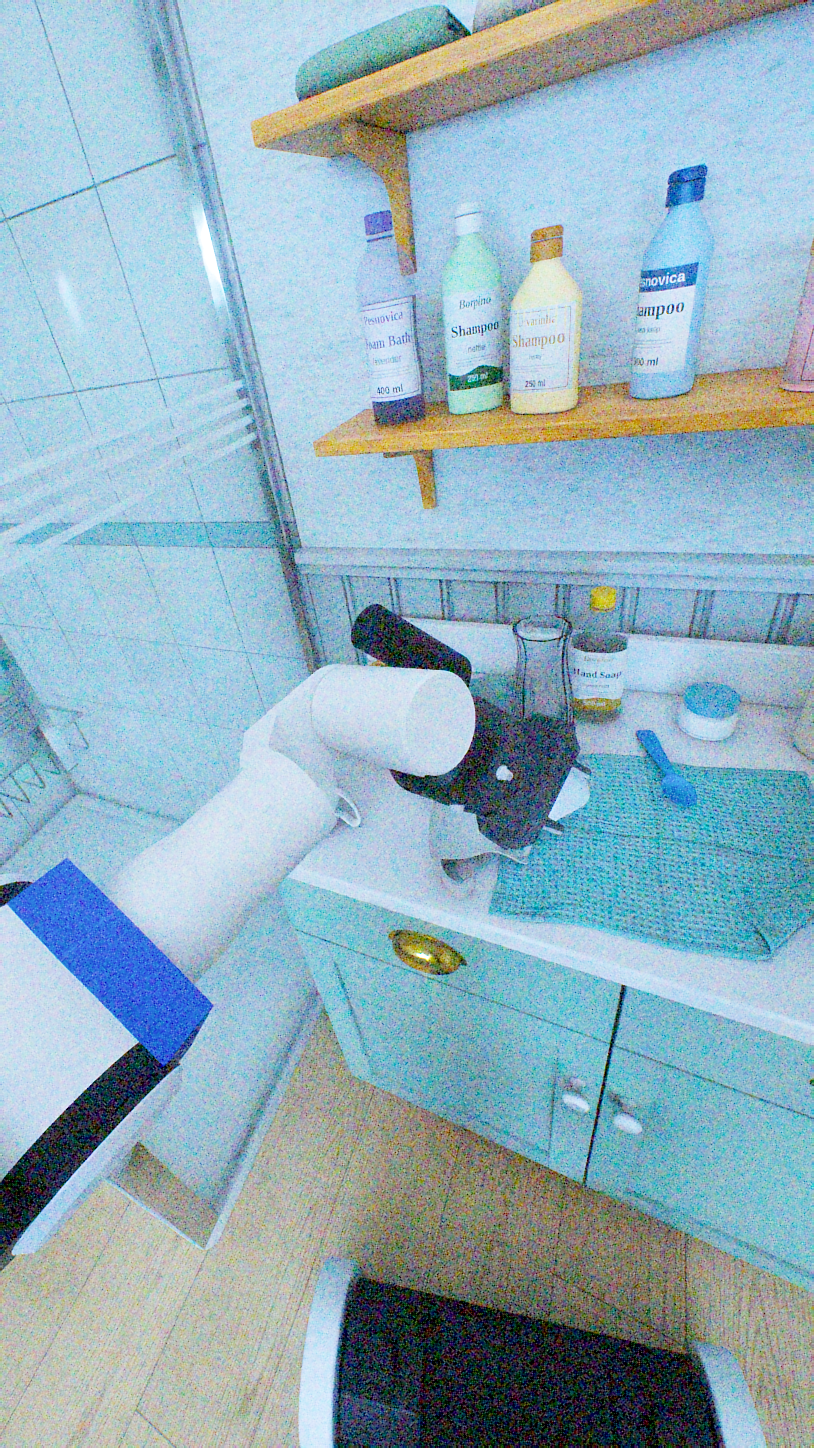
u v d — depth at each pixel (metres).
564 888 0.615
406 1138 1.138
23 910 0.259
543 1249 0.980
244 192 0.740
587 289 0.649
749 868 0.594
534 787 0.471
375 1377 0.752
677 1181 0.819
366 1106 1.194
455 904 0.624
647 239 0.604
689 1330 0.882
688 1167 0.779
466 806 0.431
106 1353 0.971
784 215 0.553
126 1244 1.082
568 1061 0.733
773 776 0.684
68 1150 0.206
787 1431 0.795
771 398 0.525
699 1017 0.565
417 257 0.701
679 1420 0.674
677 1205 0.867
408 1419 0.734
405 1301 0.828
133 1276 1.044
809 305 0.495
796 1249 0.783
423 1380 0.768
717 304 0.610
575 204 0.612
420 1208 1.050
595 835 0.662
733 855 0.607
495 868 0.651
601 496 0.769
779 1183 0.701
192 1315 0.990
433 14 0.471
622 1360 0.747
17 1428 0.921
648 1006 0.591
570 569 0.810
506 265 0.668
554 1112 0.842
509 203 0.634
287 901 0.813
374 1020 0.955
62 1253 1.088
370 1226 1.042
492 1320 0.800
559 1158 0.938
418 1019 0.876
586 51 0.483
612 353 0.673
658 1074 0.659
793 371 0.524
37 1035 0.225
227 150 0.721
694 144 0.551
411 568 0.935
